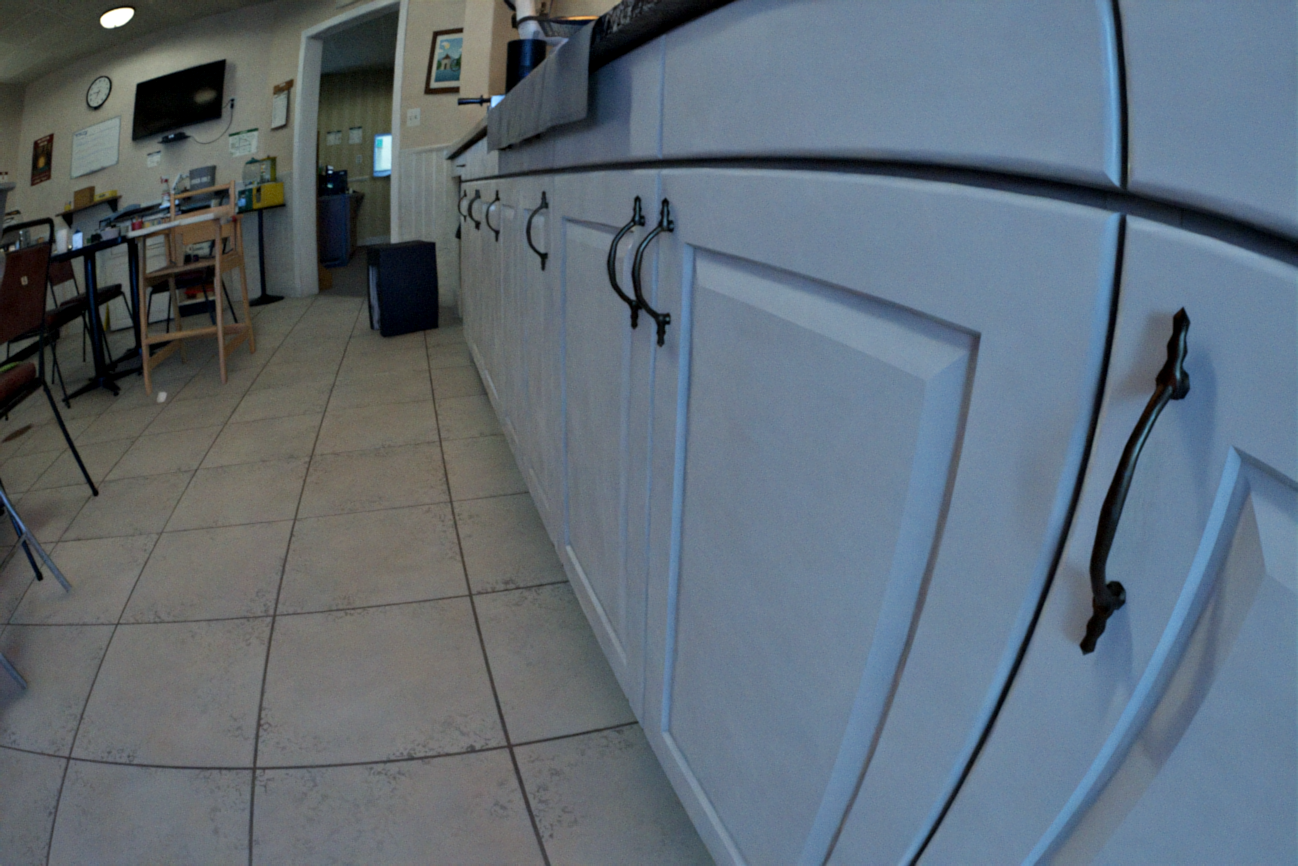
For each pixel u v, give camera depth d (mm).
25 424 1931
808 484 373
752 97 369
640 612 705
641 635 711
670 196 509
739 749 494
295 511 1460
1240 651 125
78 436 1833
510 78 1417
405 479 1657
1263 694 113
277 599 1130
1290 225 98
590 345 781
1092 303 181
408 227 3777
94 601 991
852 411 327
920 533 288
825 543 362
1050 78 172
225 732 783
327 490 1574
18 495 1342
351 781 758
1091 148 165
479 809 750
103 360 2342
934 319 264
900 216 269
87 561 1117
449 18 3169
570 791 796
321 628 1067
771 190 368
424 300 3150
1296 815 82
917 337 279
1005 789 226
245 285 2718
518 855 686
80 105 3174
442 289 3811
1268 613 116
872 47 258
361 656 1013
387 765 799
